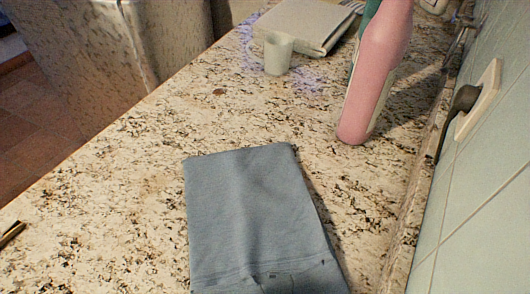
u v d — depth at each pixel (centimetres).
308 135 62.7
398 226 46.9
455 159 39.3
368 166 57.8
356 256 46.4
